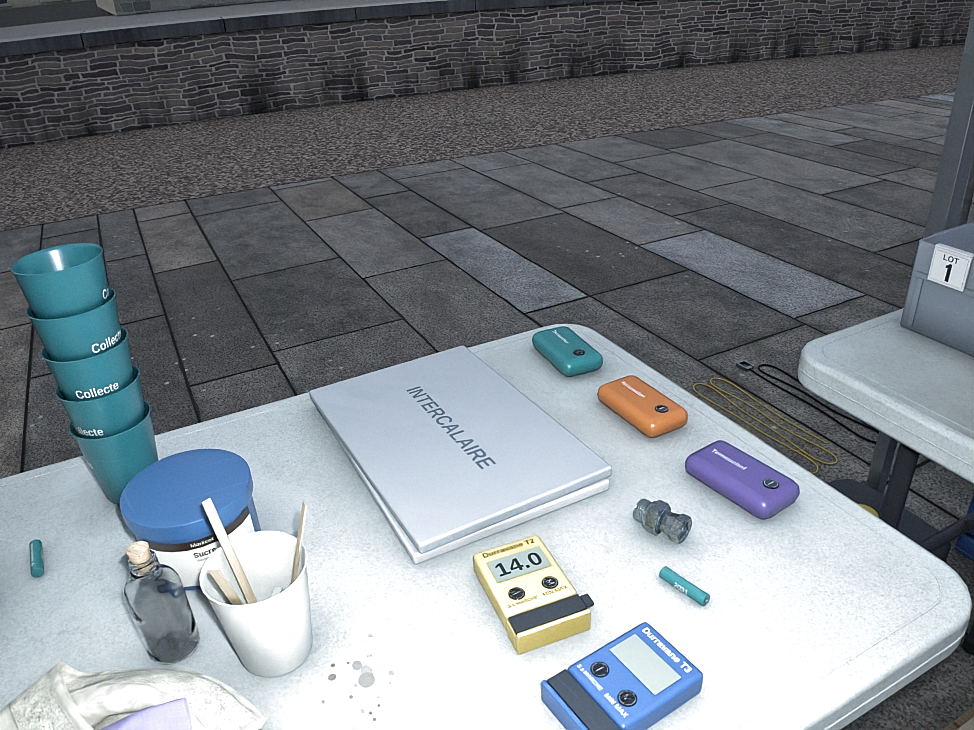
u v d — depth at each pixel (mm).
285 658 523
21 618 588
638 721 468
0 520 699
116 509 708
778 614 560
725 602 574
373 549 646
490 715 497
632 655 509
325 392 838
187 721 451
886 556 606
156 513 585
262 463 765
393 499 667
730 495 668
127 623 581
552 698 487
